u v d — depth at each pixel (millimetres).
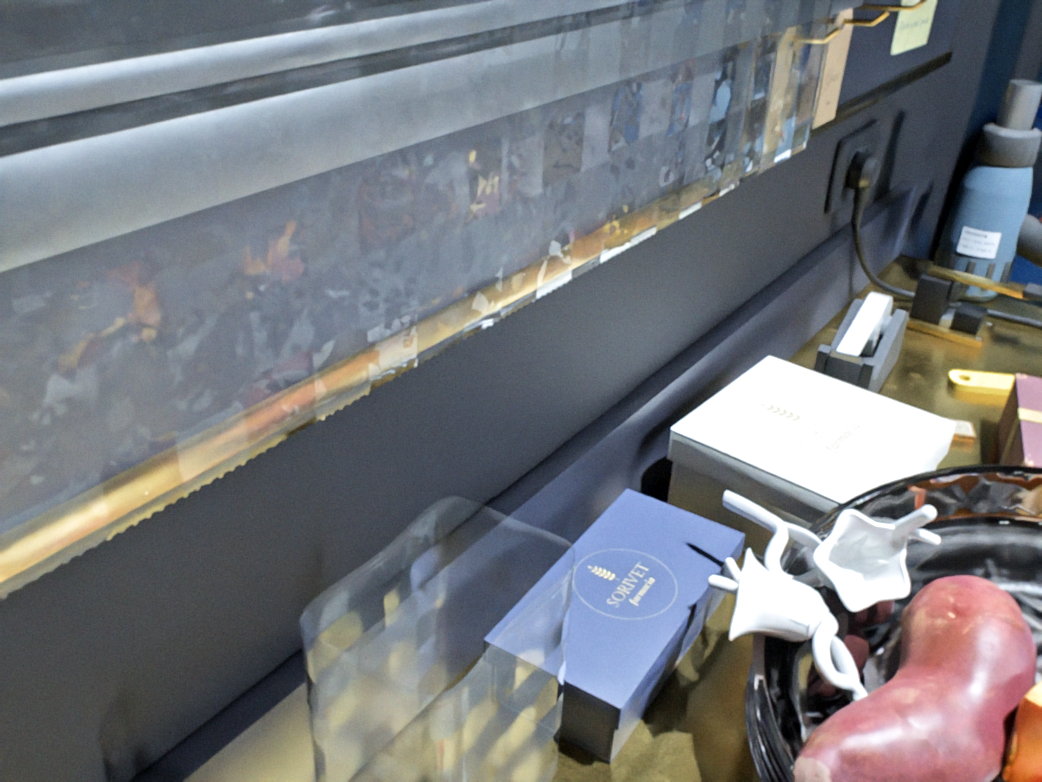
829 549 535
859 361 882
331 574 502
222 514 421
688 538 664
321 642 502
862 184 1006
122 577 386
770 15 397
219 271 353
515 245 511
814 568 602
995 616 488
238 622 453
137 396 341
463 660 614
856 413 766
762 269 909
